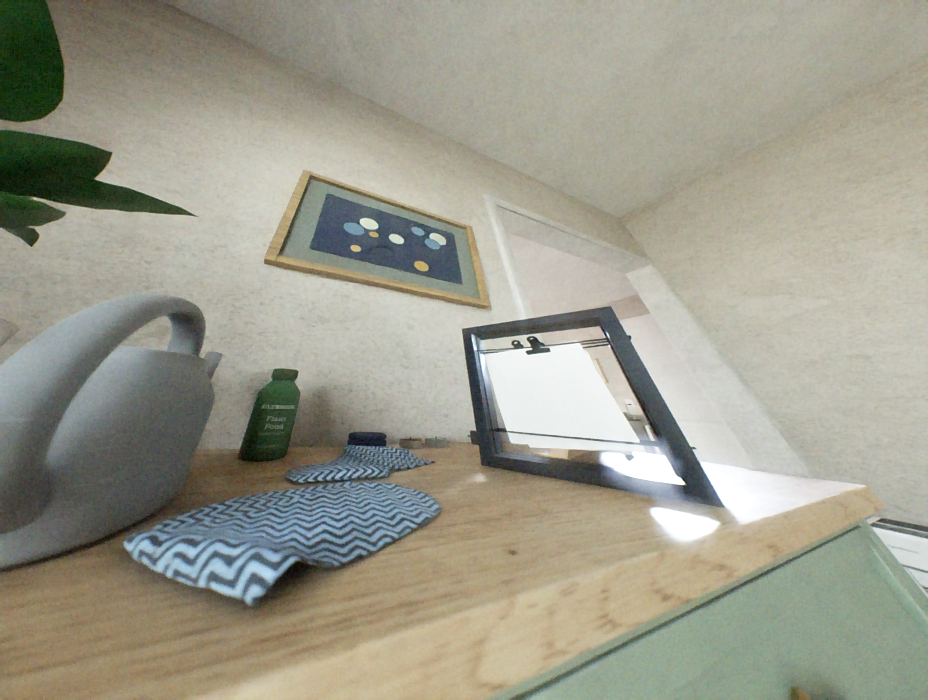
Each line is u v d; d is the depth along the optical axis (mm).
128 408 134
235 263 501
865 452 925
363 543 121
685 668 116
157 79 700
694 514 174
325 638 74
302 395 423
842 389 993
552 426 281
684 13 927
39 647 68
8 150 168
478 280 754
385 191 852
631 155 1449
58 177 188
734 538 150
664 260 1601
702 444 1870
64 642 70
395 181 912
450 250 793
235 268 496
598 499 196
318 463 267
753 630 140
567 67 1085
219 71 843
